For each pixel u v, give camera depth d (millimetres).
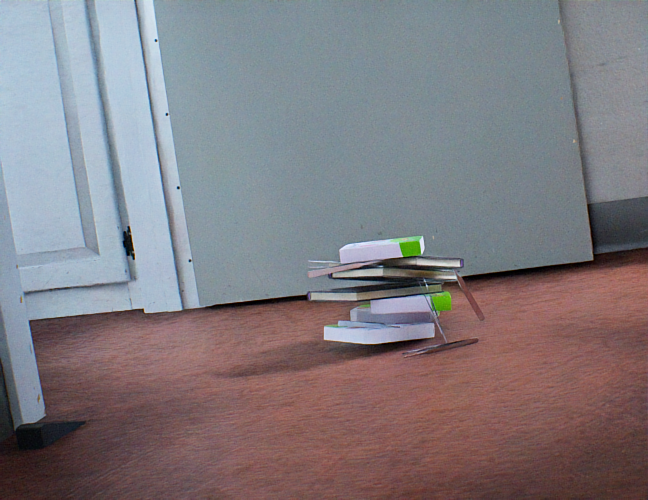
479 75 2397
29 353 1747
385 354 1888
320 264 2474
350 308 2322
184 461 1450
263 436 1517
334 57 2436
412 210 2438
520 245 2412
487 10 2385
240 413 1646
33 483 1427
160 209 2553
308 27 2439
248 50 2460
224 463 1421
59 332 2490
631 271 2275
